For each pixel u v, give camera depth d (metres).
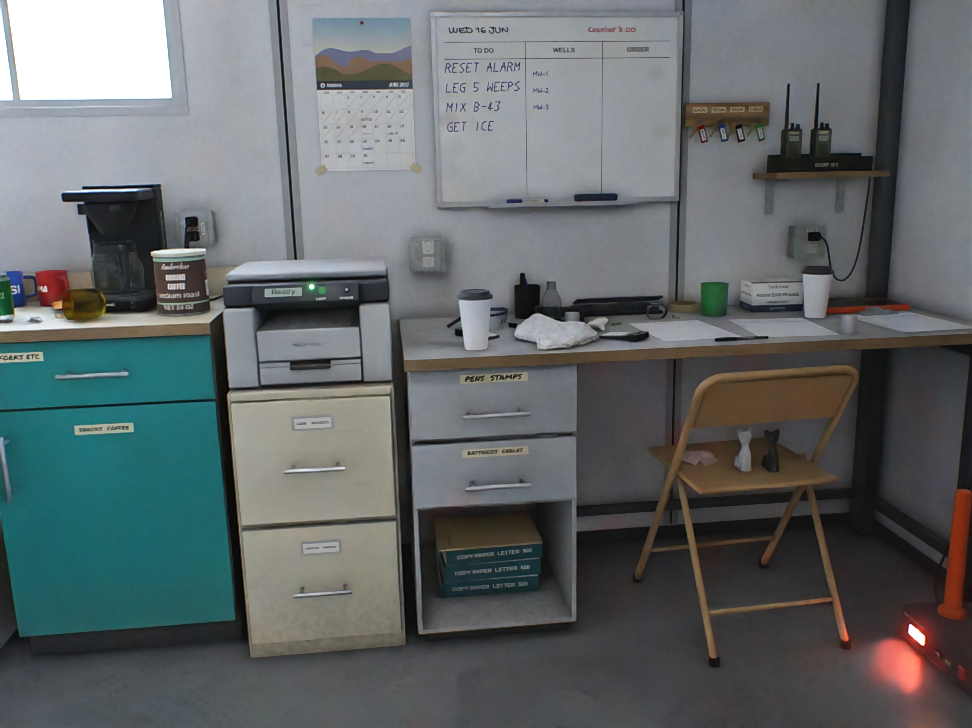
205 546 2.241
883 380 2.835
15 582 2.201
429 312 2.710
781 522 2.589
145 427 2.158
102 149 2.496
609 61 2.600
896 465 2.827
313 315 2.359
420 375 2.138
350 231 2.629
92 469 2.164
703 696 2.073
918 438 2.702
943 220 2.532
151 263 2.426
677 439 2.898
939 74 2.518
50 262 2.544
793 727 1.951
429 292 2.697
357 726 1.991
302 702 2.086
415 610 2.514
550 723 1.985
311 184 2.586
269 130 2.540
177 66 2.470
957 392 2.506
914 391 2.711
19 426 2.120
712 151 2.711
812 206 2.787
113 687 2.166
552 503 2.561
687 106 2.654
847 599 2.520
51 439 2.136
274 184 2.573
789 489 2.991
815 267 2.537
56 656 2.314
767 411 2.217
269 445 2.153
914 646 2.240
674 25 2.601
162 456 2.178
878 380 2.833
